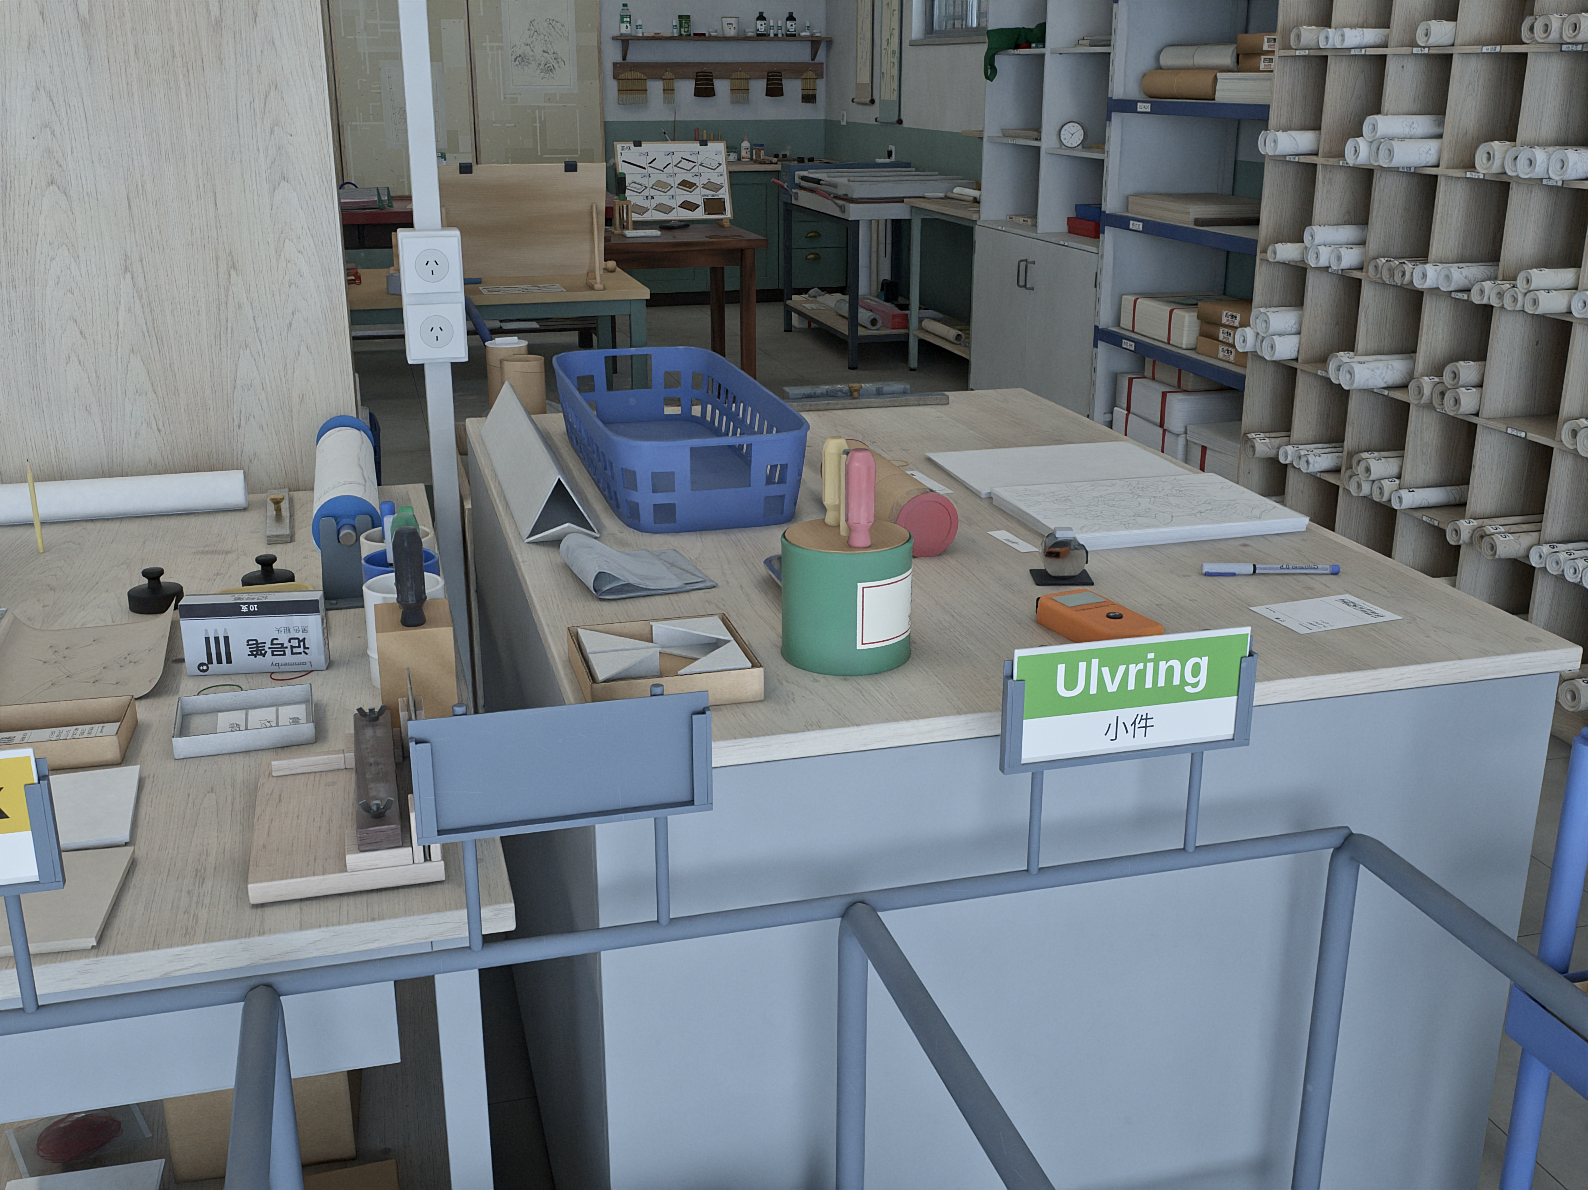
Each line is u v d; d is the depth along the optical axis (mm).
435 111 9571
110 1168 1765
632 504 1909
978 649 1439
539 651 1559
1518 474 3660
